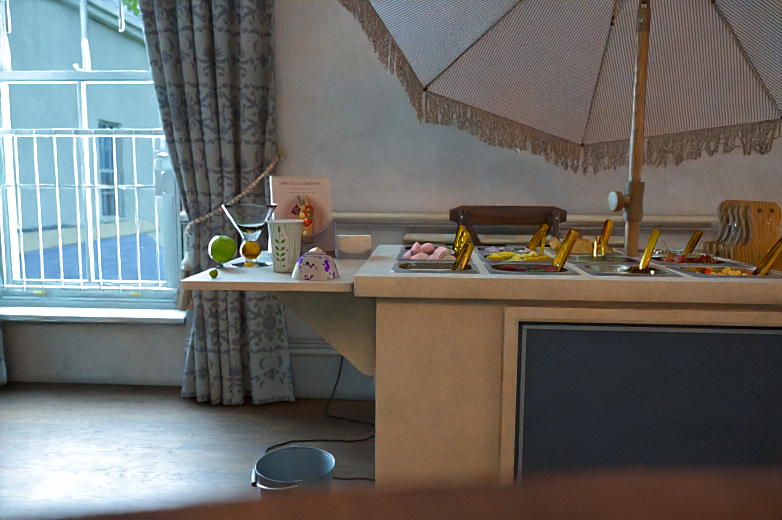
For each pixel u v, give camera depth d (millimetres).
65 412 2617
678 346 1161
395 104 2665
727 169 2610
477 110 2139
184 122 2593
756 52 1807
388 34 1884
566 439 1196
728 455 1179
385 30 1873
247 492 160
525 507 163
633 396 1177
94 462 2152
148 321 2829
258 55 2580
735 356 1156
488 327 1185
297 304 1469
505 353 1161
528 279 1139
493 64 2015
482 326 1185
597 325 1166
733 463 1180
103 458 2184
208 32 2538
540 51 1966
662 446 1185
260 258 1569
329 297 1462
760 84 1879
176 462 2157
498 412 1203
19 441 2322
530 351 1180
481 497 164
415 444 1221
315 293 1463
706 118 2006
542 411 1192
